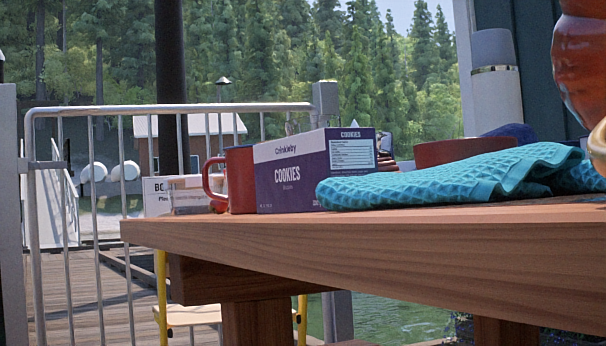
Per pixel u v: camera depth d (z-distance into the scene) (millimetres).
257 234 514
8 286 2393
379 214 393
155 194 2644
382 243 339
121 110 2616
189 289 1009
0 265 2390
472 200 470
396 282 327
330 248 396
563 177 538
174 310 2289
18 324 2393
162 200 2652
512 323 1214
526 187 511
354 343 1582
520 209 296
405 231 318
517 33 2866
